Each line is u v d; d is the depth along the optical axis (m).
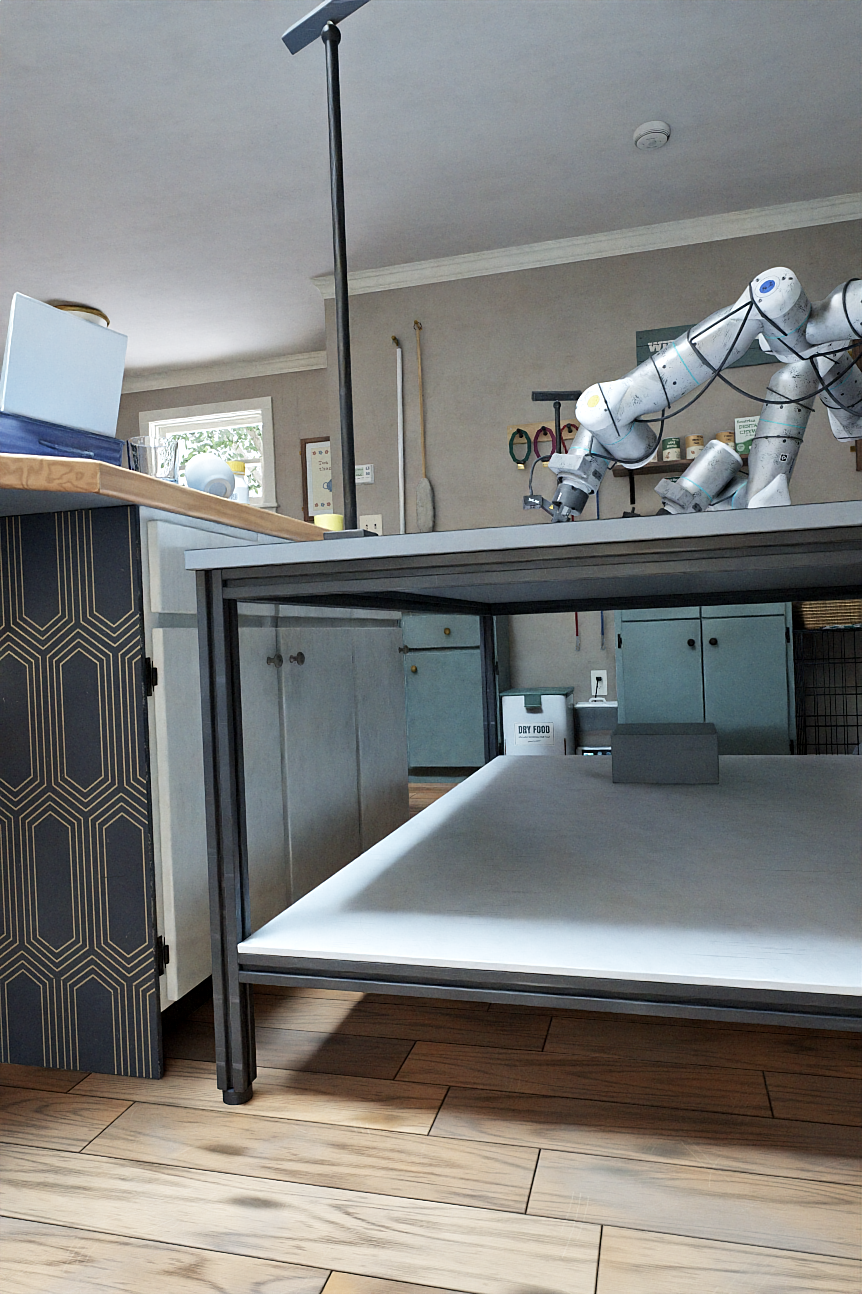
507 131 3.060
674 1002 1.065
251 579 1.215
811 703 3.728
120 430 5.729
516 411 4.037
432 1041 1.400
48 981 1.356
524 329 4.020
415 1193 1.019
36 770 1.355
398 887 1.471
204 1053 1.390
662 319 3.858
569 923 1.255
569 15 2.496
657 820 1.905
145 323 4.733
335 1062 1.343
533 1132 1.134
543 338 3.997
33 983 1.364
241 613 1.575
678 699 3.434
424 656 3.814
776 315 1.615
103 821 1.325
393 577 1.148
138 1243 0.952
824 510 0.992
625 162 3.293
